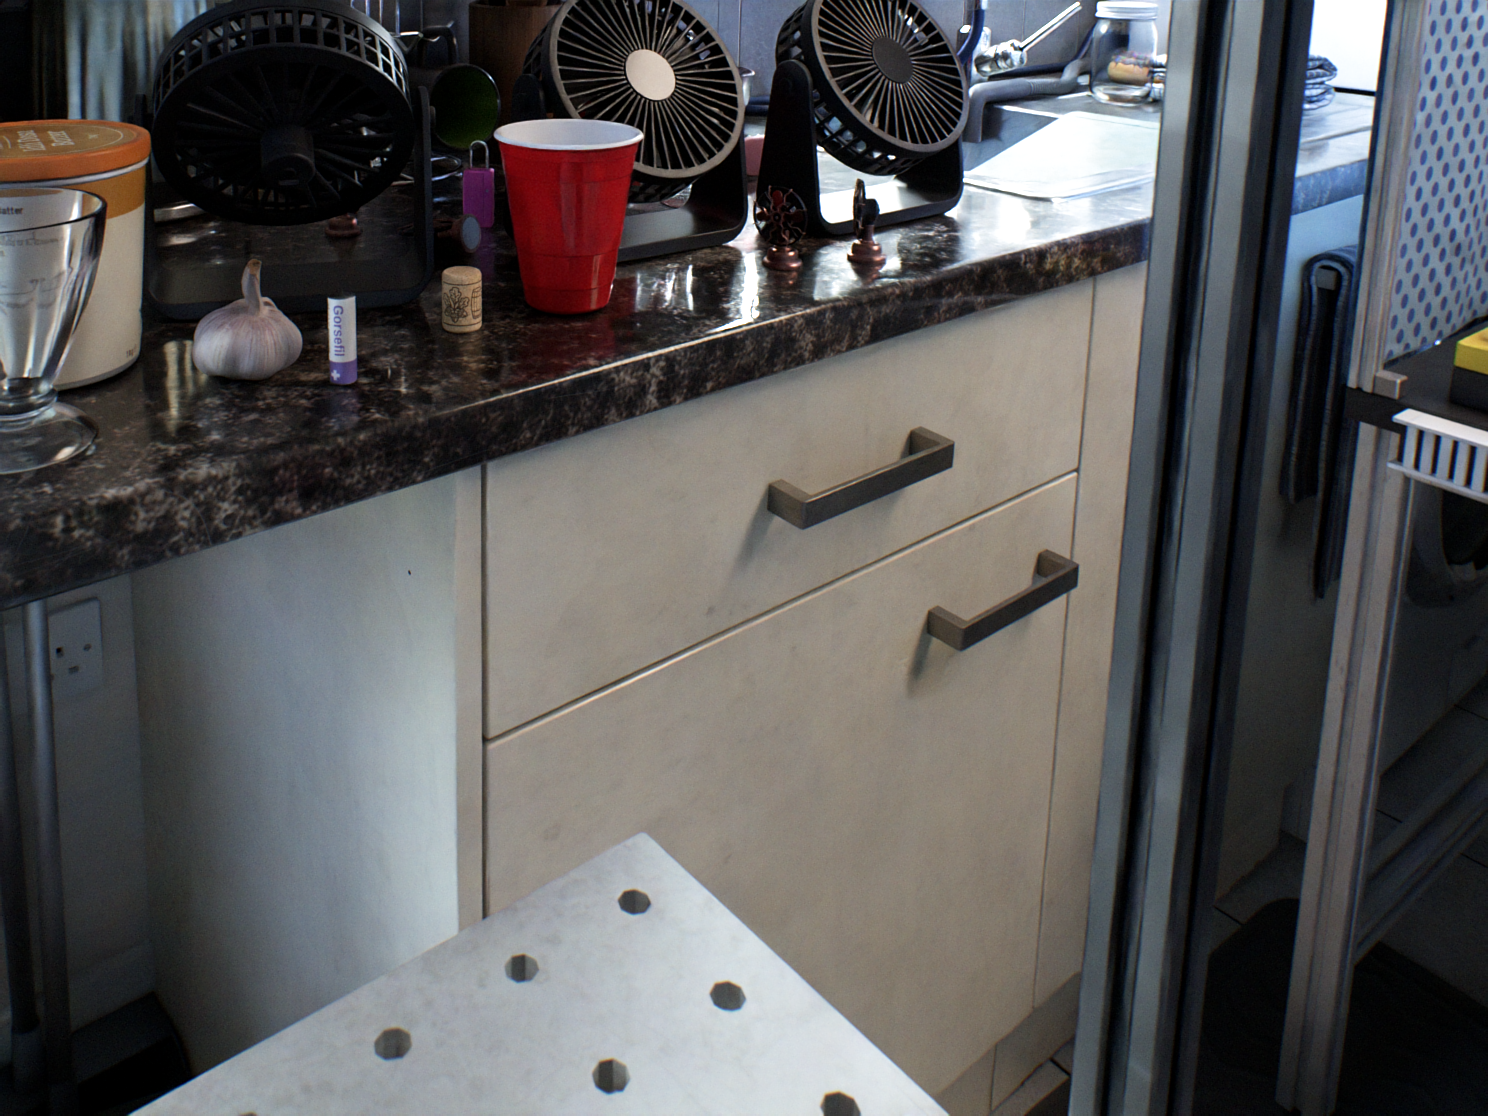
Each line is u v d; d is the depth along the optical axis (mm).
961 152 1082
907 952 1043
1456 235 1222
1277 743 1463
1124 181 1188
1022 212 1081
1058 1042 1313
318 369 707
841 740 944
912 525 959
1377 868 1277
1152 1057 283
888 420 922
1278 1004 1362
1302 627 1458
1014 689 1086
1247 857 1550
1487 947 1453
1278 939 1448
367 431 632
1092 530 1128
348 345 677
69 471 579
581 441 744
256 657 963
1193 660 266
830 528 899
